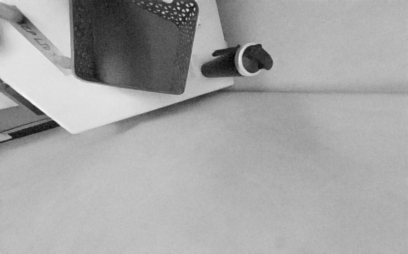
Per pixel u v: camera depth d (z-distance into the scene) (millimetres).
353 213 99
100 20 267
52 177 247
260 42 431
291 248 89
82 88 290
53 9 235
